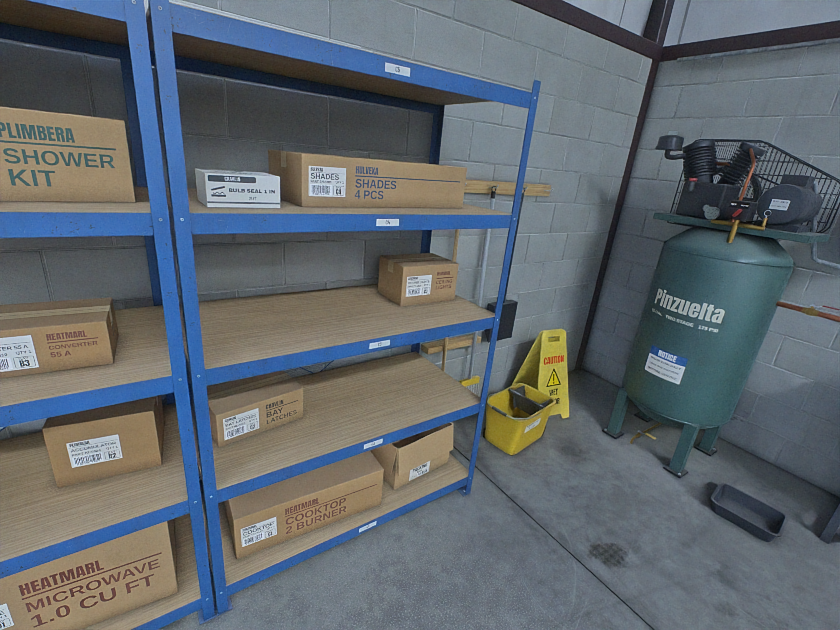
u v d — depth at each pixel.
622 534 2.022
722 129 2.646
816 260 2.214
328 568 1.722
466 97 1.677
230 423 1.526
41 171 0.971
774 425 2.619
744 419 2.751
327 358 1.411
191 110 1.499
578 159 2.764
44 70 1.262
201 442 1.256
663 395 2.414
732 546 2.014
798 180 1.983
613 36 2.554
